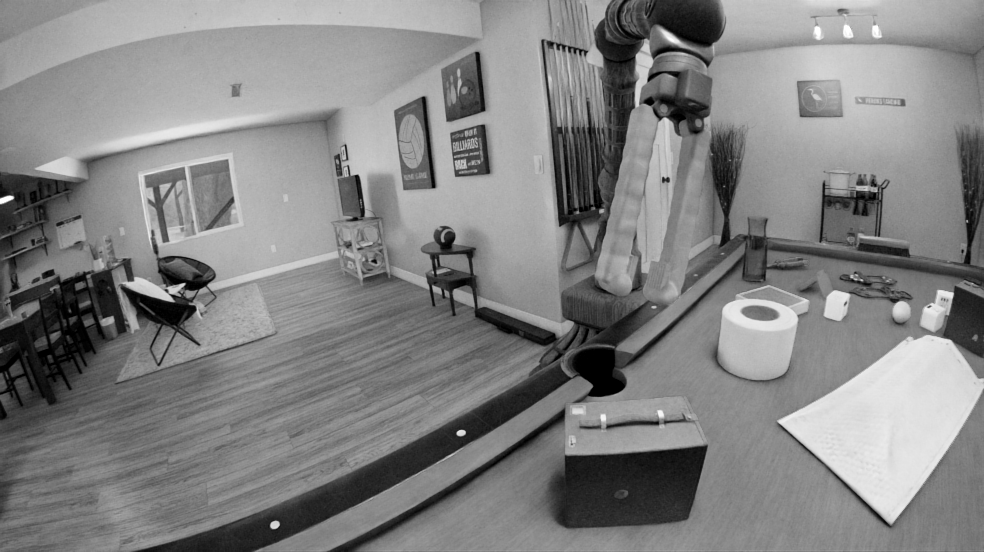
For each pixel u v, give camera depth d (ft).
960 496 0.483
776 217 11.753
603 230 4.284
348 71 8.327
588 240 7.837
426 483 1.366
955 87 4.921
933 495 0.617
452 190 9.843
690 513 1.158
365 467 1.477
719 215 13.574
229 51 5.156
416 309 10.593
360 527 1.134
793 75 9.840
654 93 1.121
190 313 8.520
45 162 5.337
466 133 8.586
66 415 4.436
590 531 1.181
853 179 9.146
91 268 10.599
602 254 1.223
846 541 0.734
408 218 12.320
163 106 6.511
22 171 4.591
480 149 8.329
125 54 3.455
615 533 1.151
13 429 2.879
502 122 7.739
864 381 1.375
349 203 13.827
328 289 13.454
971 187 5.163
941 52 4.932
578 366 2.333
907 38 5.544
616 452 1.081
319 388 6.664
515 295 8.825
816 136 9.849
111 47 3.018
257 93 8.177
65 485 2.568
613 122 3.231
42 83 2.366
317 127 17.532
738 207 12.869
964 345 1.282
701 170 1.173
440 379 6.815
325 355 8.075
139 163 11.835
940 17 3.349
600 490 1.131
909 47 5.985
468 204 9.424
